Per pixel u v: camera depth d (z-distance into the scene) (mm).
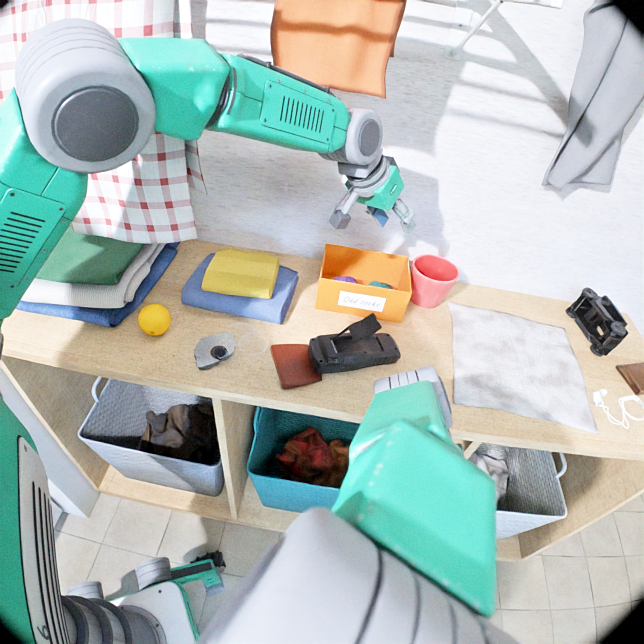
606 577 1233
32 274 365
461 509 156
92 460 1206
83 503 1210
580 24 573
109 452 1096
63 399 1013
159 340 751
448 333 849
